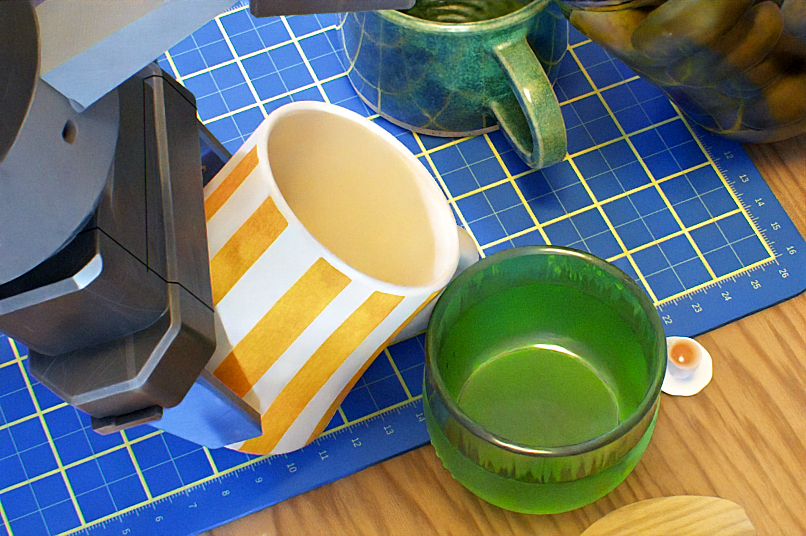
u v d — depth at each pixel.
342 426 0.770
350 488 0.758
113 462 0.759
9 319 0.614
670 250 0.819
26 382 0.777
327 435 0.768
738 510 0.746
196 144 0.679
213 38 0.877
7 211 0.565
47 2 0.566
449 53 0.799
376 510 0.753
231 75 0.865
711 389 0.786
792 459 0.769
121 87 0.645
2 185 0.557
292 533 0.747
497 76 0.816
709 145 0.850
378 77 0.827
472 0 0.882
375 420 0.772
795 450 0.771
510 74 0.791
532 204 0.831
